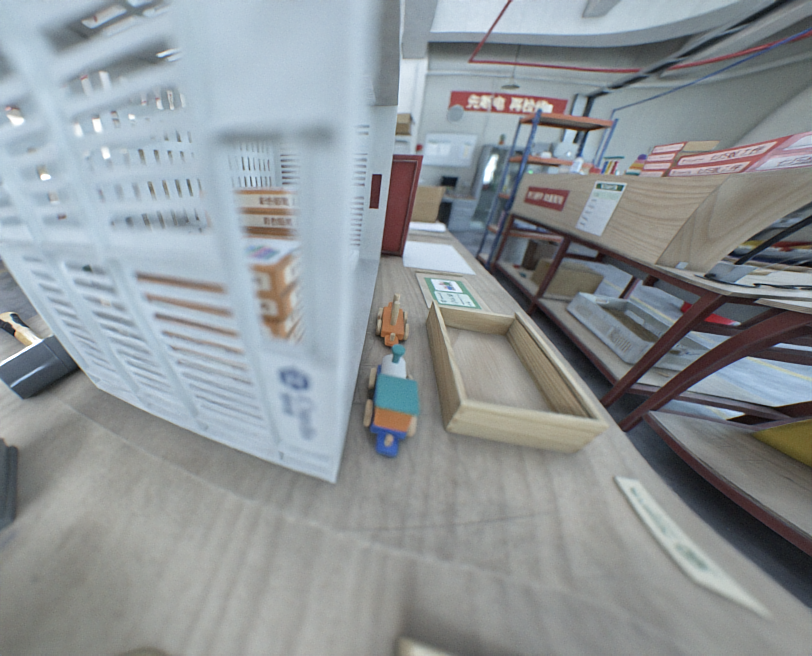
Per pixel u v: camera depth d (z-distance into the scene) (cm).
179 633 11.9
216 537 17.0
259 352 13.1
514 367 34.5
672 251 78.1
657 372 96.4
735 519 61.6
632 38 218.7
